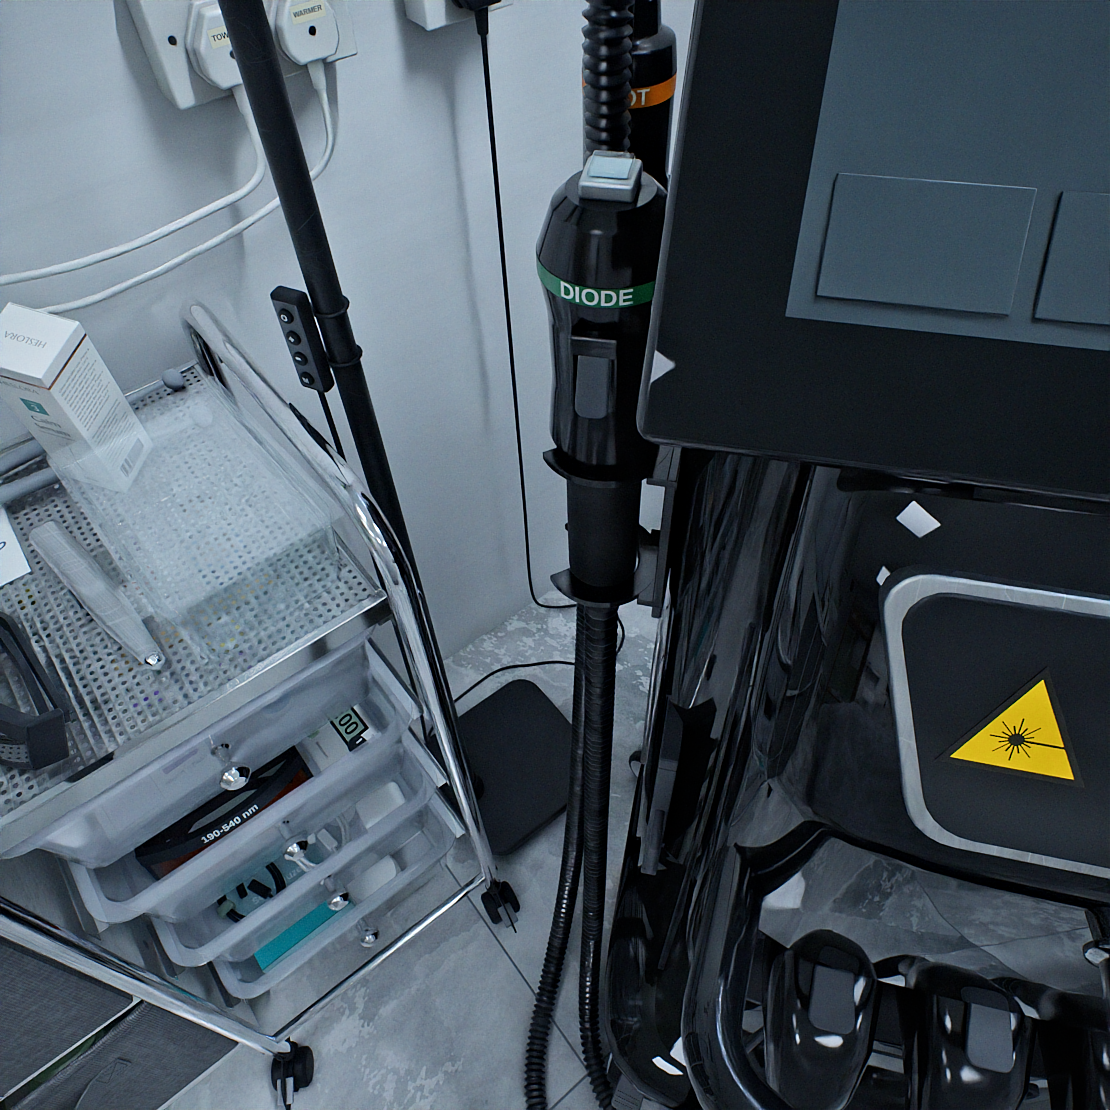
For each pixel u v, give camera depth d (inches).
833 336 8.91
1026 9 8.10
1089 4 8.00
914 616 9.77
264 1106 38.31
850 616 10.50
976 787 10.40
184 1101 38.53
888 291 8.68
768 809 12.88
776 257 8.89
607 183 12.79
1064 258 8.33
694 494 16.14
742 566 15.82
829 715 11.09
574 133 33.61
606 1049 39.31
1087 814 10.22
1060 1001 14.45
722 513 15.26
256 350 30.55
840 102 8.53
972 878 11.34
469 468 42.61
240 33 15.94
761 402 9.16
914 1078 17.37
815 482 10.74
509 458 44.22
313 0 22.37
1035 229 8.39
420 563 44.99
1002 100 8.26
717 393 9.23
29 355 19.51
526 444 44.40
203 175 25.60
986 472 8.84
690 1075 13.24
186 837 26.39
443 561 46.22
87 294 25.61
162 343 28.10
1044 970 13.38
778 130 8.69
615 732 49.50
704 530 16.28
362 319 32.68
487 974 41.49
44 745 18.29
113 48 22.17
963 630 9.71
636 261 13.12
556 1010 40.40
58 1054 28.84
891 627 9.93
